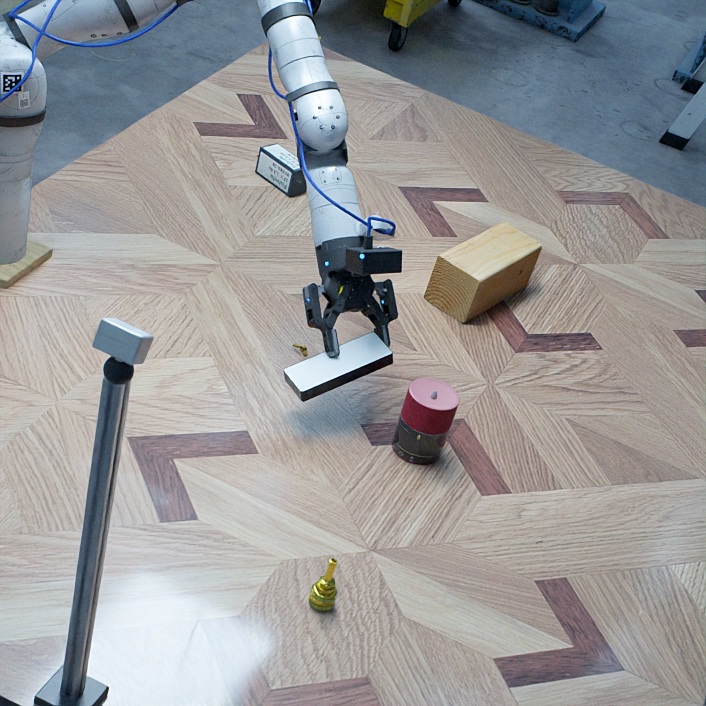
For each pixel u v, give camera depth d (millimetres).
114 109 4091
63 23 1973
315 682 1690
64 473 1848
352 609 1797
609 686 1811
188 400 2026
